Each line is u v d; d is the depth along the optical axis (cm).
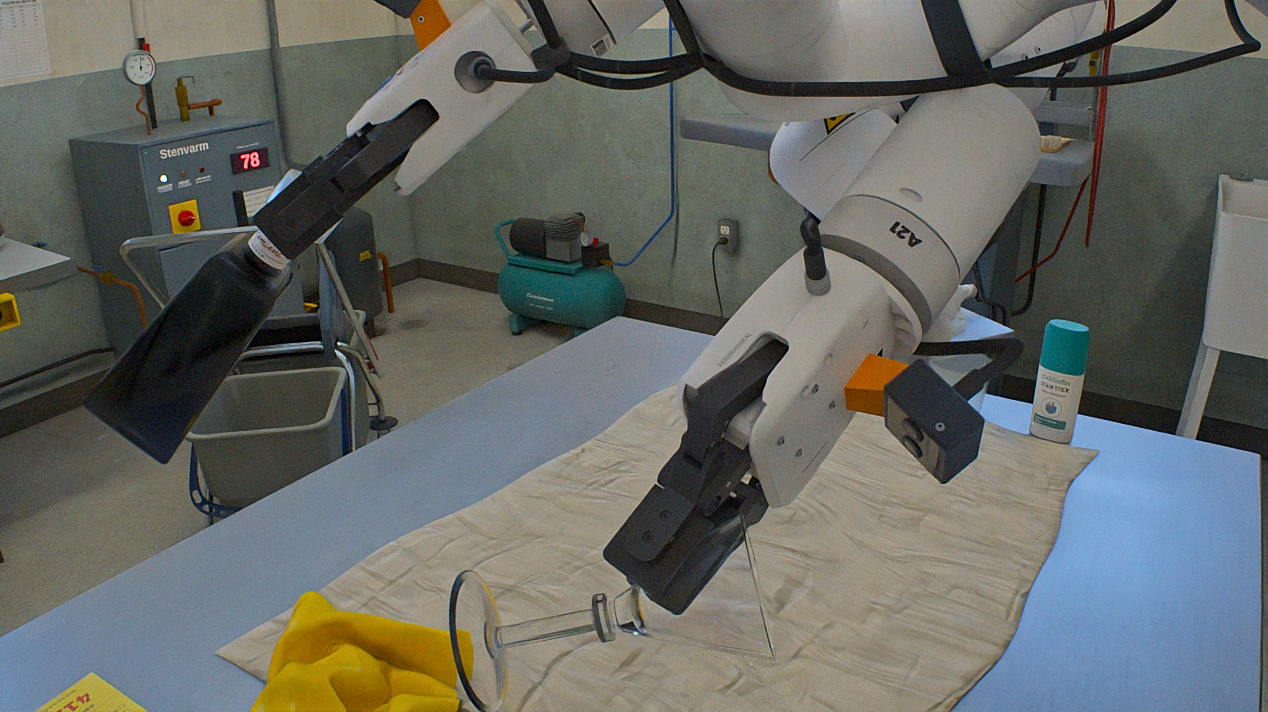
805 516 74.8
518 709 54.6
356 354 228.9
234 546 71.8
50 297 290.7
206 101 307.1
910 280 40.2
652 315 367.8
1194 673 54.2
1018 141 42.9
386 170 45.2
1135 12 231.8
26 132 271.3
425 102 43.2
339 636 55.6
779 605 63.8
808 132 50.1
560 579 67.4
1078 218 260.9
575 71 43.6
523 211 389.8
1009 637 59.0
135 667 57.4
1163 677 54.2
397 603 64.7
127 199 264.0
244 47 335.9
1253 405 246.9
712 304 349.5
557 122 362.9
